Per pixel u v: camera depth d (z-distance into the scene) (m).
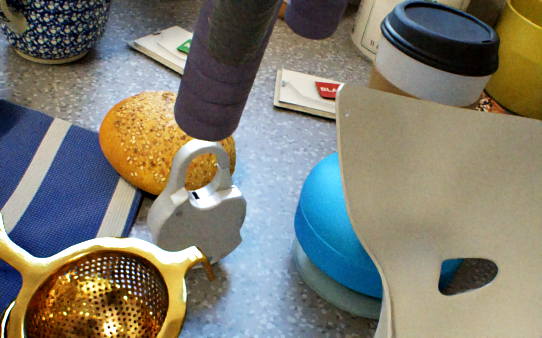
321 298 0.344
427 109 0.316
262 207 0.387
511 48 0.529
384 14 0.538
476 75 0.358
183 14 0.552
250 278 0.343
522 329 0.321
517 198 0.324
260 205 0.388
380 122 0.300
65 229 0.334
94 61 0.465
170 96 0.381
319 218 0.327
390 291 0.294
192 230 0.321
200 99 0.139
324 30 0.177
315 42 0.566
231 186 0.326
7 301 0.294
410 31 0.355
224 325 0.316
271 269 0.351
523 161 0.322
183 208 0.310
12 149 0.372
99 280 0.283
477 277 0.385
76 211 0.347
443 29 0.364
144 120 0.359
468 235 0.326
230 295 0.331
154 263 0.267
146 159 0.352
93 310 0.299
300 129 0.458
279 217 0.384
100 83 0.446
